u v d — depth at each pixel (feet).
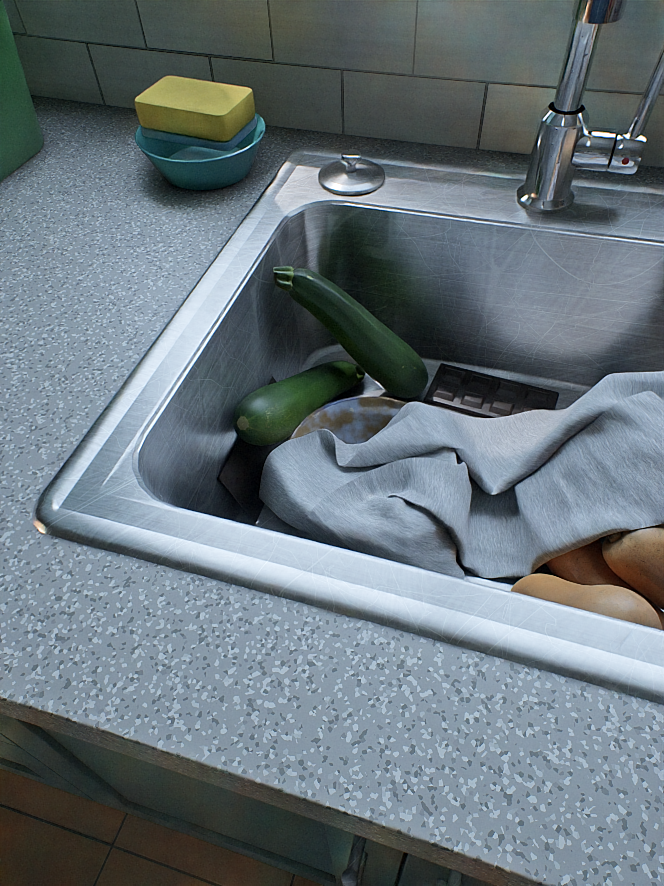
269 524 1.939
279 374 2.162
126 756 2.119
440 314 2.236
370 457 1.914
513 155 2.226
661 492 1.522
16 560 1.241
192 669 1.094
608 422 1.667
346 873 1.521
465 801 0.958
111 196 2.116
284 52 2.223
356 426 2.025
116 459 1.386
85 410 1.494
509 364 2.297
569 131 1.802
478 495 1.976
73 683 1.085
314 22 2.127
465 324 2.235
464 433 2.012
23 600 1.186
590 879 0.896
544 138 1.842
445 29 2.032
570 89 1.752
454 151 2.258
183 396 1.571
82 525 1.272
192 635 1.133
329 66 2.212
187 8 2.214
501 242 1.992
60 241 1.951
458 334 2.272
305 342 2.347
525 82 2.075
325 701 1.054
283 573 1.192
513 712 1.036
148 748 1.025
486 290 2.120
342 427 2.015
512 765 0.987
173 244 1.930
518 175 2.115
